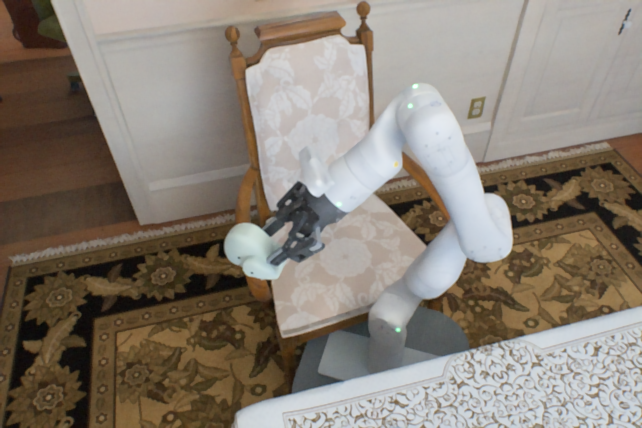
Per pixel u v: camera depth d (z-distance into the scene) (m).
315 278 1.483
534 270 2.081
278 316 1.425
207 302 2.012
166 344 1.890
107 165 2.599
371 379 0.992
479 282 2.047
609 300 1.976
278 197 1.596
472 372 0.997
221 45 1.819
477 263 2.112
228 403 1.733
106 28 1.682
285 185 1.592
